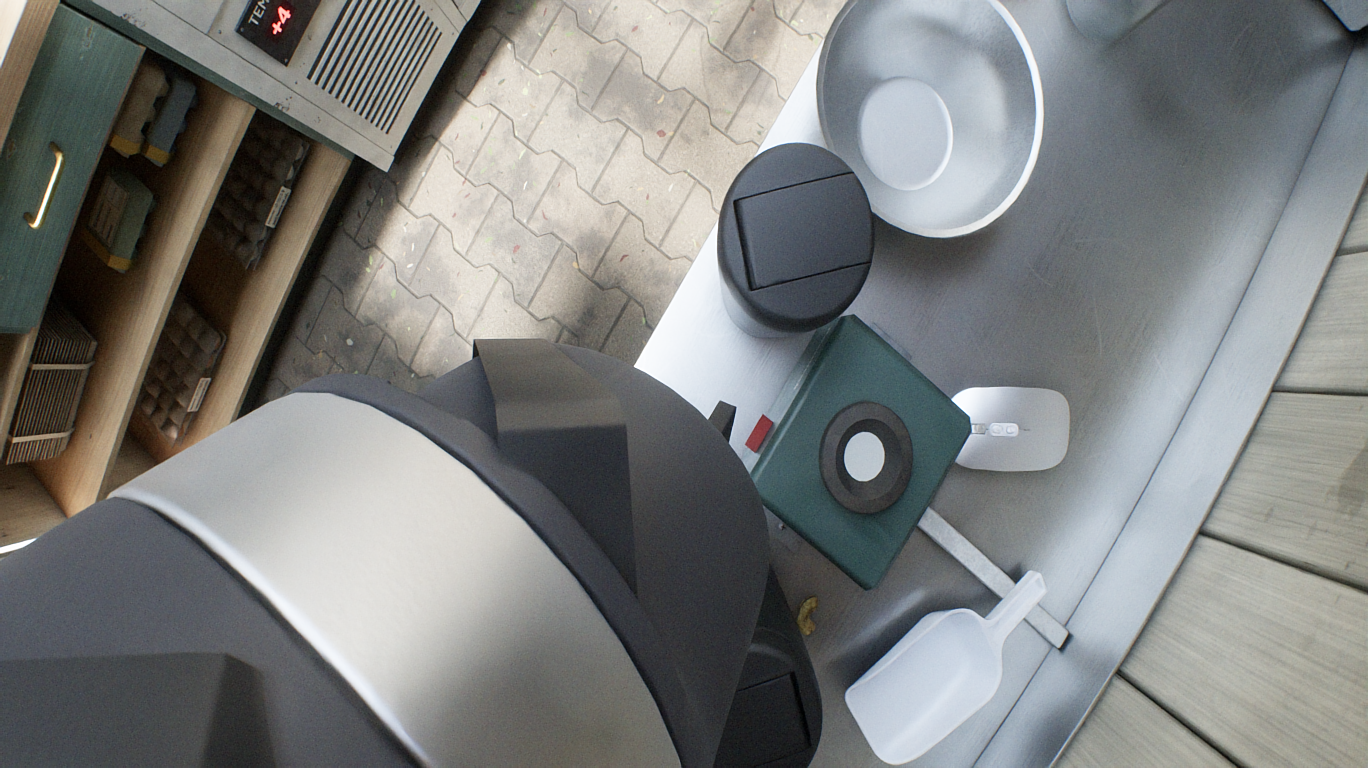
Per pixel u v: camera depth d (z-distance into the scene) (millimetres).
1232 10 397
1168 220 414
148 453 1362
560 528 52
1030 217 427
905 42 408
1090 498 432
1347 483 271
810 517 363
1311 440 305
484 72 1347
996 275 432
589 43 1321
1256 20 395
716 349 456
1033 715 420
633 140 1323
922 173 430
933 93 425
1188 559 362
